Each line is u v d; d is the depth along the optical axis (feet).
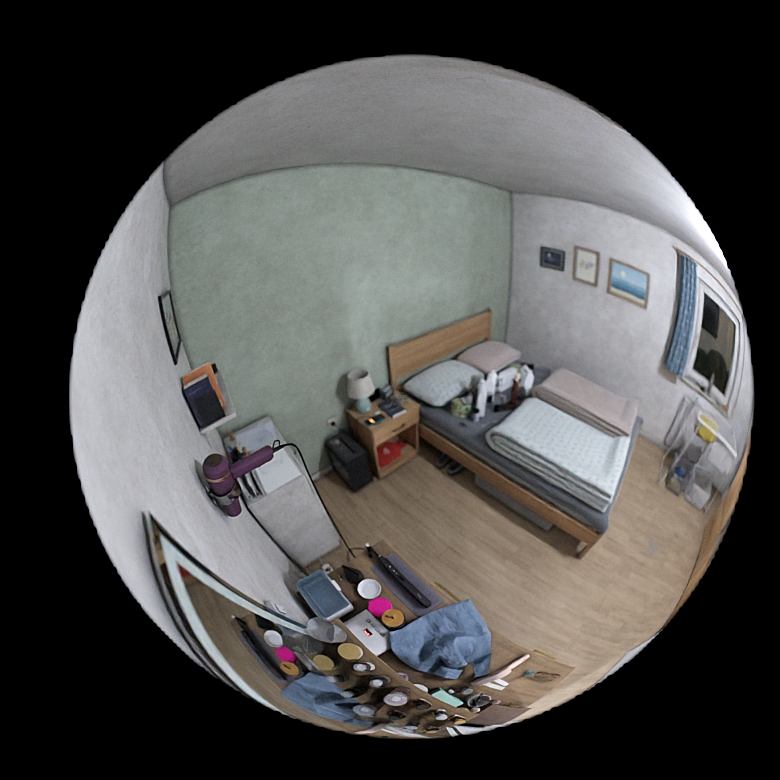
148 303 1.569
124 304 0.844
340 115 1.689
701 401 5.136
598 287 7.512
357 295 6.182
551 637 3.310
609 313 7.598
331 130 2.171
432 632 2.343
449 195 6.482
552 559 5.069
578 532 4.726
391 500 6.954
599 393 7.113
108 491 0.332
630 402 6.345
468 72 0.553
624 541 4.829
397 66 0.500
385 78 0.802
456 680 1.672
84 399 0.265
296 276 4.983
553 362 10.342
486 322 9.947
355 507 6.774
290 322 5.345
